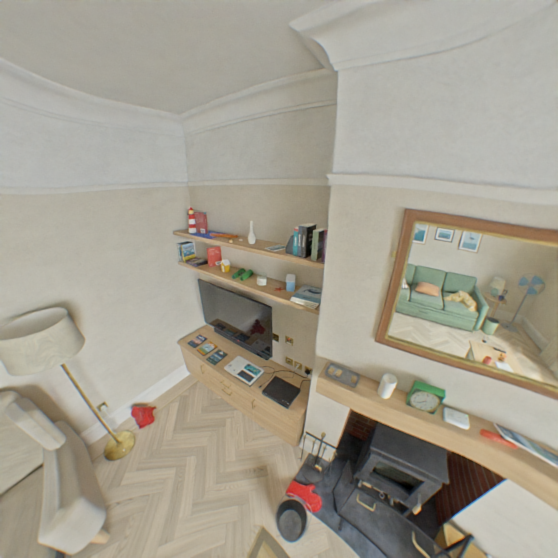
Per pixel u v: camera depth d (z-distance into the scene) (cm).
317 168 126.0
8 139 92.6
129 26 62.1
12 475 109.0
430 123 62.7
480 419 79.9
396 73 62.2
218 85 111.0
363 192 83.8
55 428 109.4
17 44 74.3
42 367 95.2
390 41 57.2
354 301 101.7
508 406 73.2
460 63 52.3
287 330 185.3
